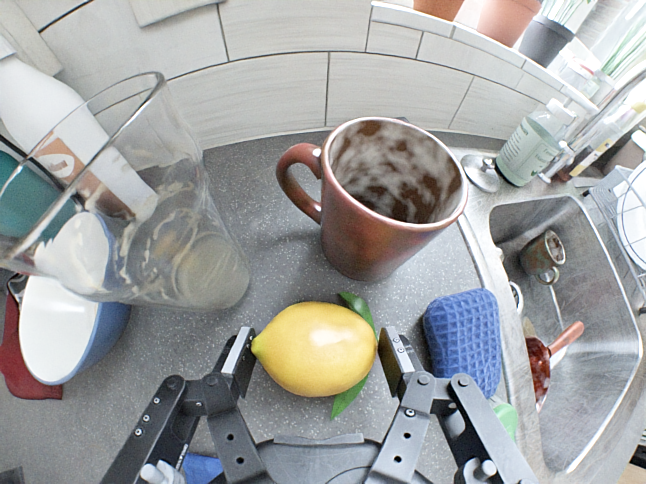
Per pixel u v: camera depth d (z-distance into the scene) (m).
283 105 0.212
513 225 0.305
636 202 0.141
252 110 0.209
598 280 0.200
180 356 0.132
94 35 0.071
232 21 0.115
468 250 0.183
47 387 0.080
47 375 0.056
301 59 0.166
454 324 0.119
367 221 0.086
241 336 0.101
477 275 0.172
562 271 0.292
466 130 0.276
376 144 0.133
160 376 0.121
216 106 0.191
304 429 0.114
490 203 0.211
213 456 0.094
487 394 0.096
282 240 0.183
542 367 0.198
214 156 0.231
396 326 0.152
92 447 0.070
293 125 0.241
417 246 0.098
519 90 0.193
